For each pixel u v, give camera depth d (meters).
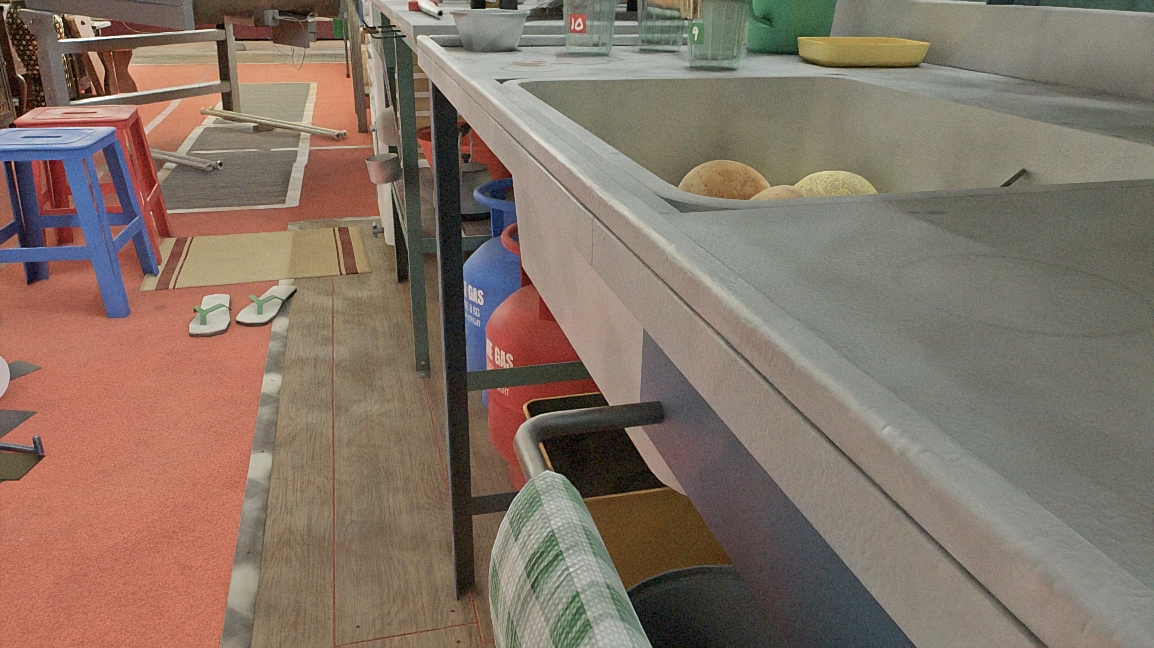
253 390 1.791
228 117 4.555
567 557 0.201
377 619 1.170
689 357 0.233
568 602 0.192
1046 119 0.545
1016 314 0.232
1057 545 0.119
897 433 0.147
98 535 1.333
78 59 5.483
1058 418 0.178
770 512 0.209
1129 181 0.384
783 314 0.197
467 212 1.821
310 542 1.323
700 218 0.316
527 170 0.424
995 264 0.272
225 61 4.611
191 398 1.754
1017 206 0.340
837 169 0.760
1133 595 0.109
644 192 0.351
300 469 1.513
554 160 0.366
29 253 2.056
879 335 0.217
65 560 1.276
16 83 4.458
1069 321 0.228
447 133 0.989
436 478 1.493
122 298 2.135
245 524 1.361
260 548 1.306
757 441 0.196
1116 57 0.657
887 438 0.148
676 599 0.860
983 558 0.126
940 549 0.137
